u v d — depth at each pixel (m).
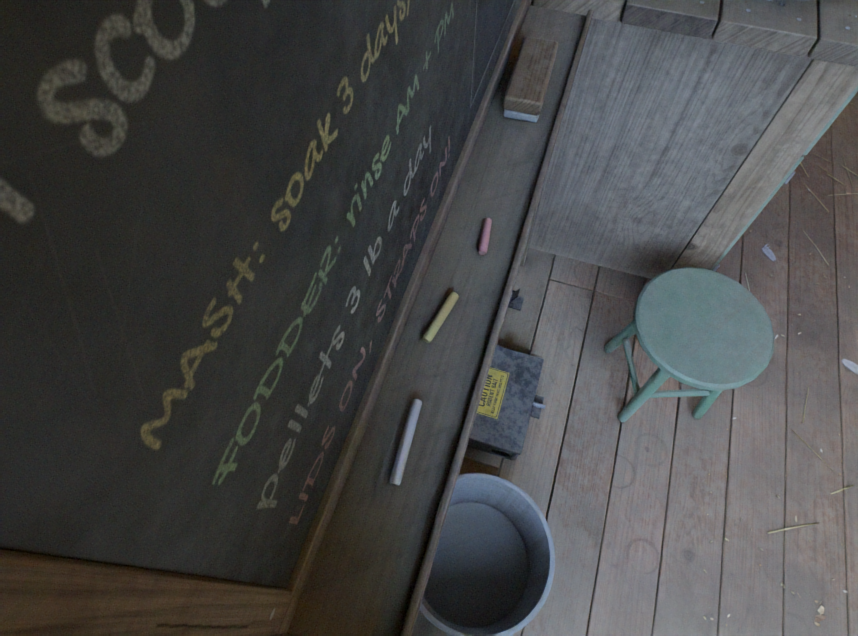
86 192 0.142
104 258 0.154
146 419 0.193
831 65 0.929
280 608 0.393
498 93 0.724
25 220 0.128
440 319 0.553
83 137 0.137
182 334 0.200
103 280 0.156
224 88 0.185
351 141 0.306
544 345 1.589
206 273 0.205
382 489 0.483
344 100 0.282
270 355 0.279
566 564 1.314
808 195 1.847
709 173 1.201
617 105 1.128
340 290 0.355
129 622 0.205
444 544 1.329
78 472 0.167
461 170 0.626
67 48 0.126
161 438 0.205
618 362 1.562
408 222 0.481
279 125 0.227
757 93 1.015
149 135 0.158
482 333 0.555
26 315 0.135
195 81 0.171
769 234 1.771
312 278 0.305
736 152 1.135
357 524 0.470
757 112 1.046
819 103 0.990
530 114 0.685
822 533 1.342
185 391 0.212
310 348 0.331
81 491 0.171
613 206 1.377
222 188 0.200
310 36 0.231
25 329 0.136
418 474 0.489
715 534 1.343
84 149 0.138
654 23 0.942
